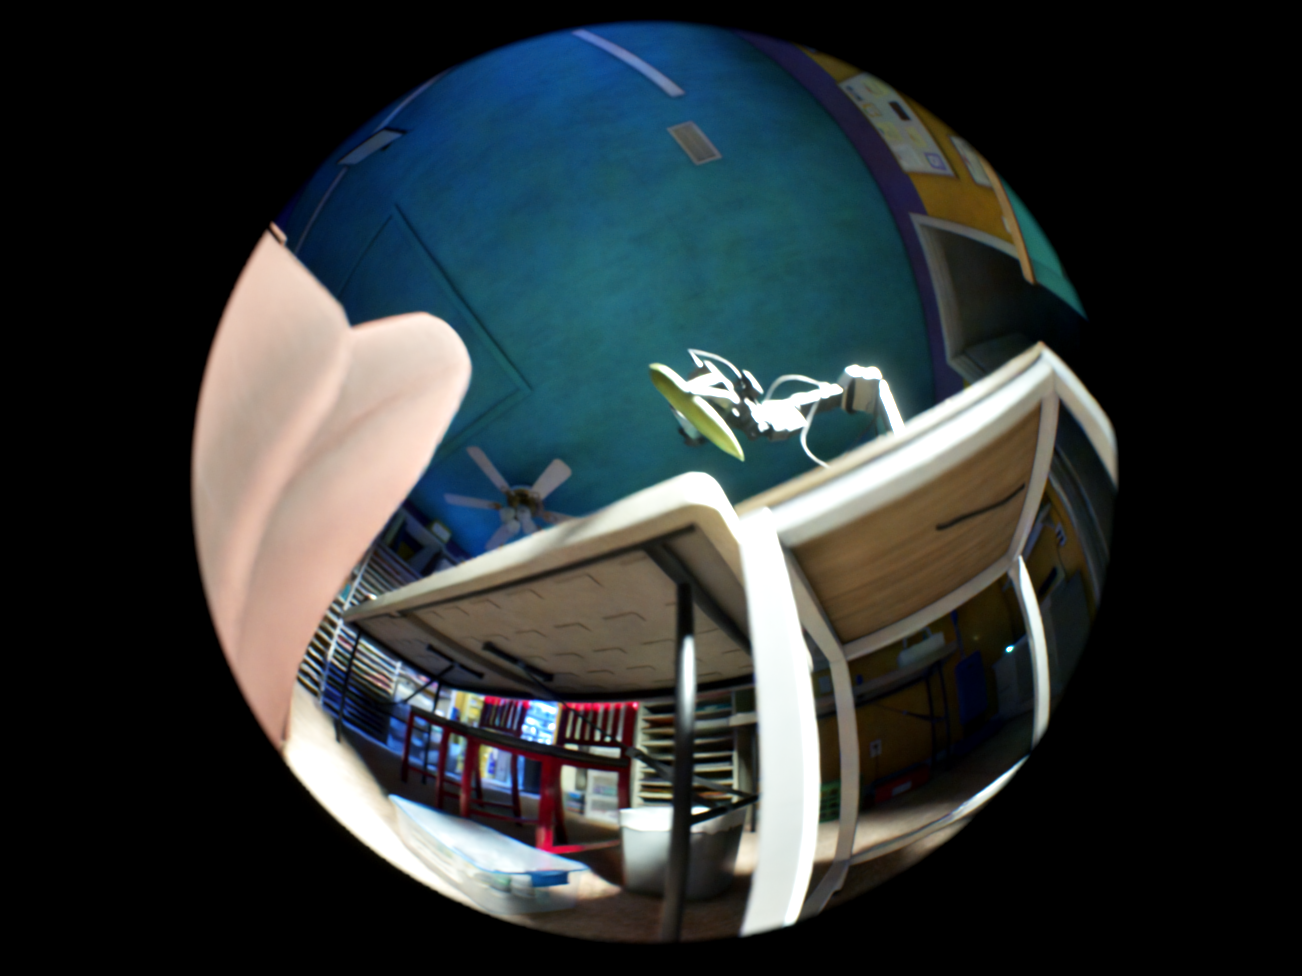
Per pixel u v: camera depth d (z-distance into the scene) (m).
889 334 1.646
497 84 0.474
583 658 0.782
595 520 0.434
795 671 0.188
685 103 0.817
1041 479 0.214
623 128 0.969
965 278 1.184
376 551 2.123
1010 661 0.683
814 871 0.223
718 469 2.426
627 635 0.664
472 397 2.090
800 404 0.621
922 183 0.592
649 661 0.767
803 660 0.202
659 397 2.079
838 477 0.274
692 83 0.674
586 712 1.083
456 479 2.593
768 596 0.240
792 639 0.205
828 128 0.765
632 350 1.883
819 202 1.187
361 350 0.155
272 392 0.066
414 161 0.818
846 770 0.341
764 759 0.153
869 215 1.156
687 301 1.679
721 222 1.364
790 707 0.171
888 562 0.359
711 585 0.525
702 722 1.656
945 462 0.219
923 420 0.239
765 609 0.234
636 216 1.365
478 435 2.297
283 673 0.088
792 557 0.330
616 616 0.604
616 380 2.012
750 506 0.312
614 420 2.198
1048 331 0.950
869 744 1.240
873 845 0.227
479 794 0.914
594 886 0.273
